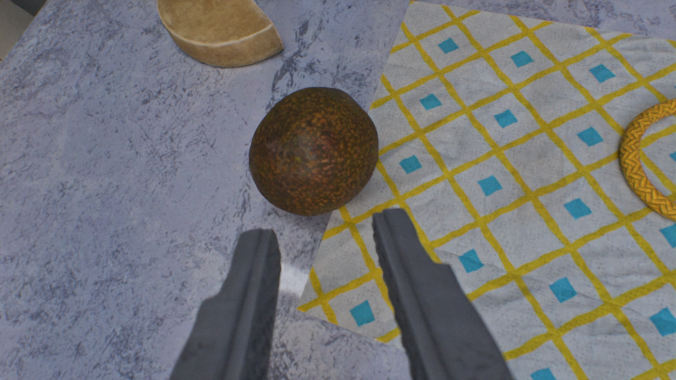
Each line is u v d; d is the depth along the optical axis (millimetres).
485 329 69
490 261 225
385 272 100
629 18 270
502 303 215
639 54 258
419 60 282
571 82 258
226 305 85
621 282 211
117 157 292
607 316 206
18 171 301
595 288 212
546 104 254
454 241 232
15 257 274
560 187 234
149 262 257
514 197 236
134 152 291
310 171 181
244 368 71
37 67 340
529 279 218
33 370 243
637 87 250
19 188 295
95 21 350
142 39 333
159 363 233
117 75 322
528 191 236
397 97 274
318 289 234
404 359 214
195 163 280
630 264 213
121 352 238
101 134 302
